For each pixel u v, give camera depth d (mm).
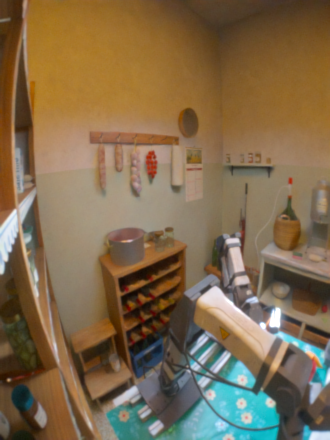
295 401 173
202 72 1877
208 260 2348
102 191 1306
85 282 1279
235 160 2174
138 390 553
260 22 1534
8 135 227
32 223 978
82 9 935
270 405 463
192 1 1516
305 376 185
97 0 988
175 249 1445
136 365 1354
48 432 178
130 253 1195
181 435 425
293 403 170
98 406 1090
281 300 1571
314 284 1527
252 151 1975
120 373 1181
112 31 1139
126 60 1270
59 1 797
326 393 153
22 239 276
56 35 868
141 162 1506
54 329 833
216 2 1499
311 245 1546
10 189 244
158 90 1521
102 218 1330
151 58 1420
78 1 893
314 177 1460
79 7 915
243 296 635
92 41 1056
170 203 1782
